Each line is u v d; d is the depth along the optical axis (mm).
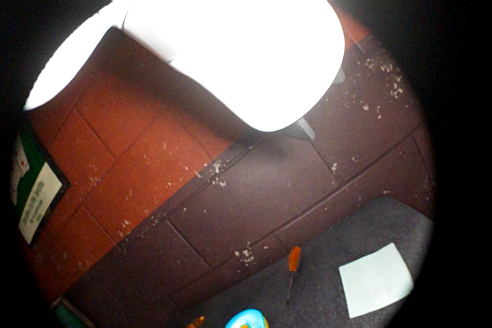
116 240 553
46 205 551
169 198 487
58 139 498
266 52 58
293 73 65
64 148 502
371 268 263
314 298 301
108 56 416
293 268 377
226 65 60
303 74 67
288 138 406
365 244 315
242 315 336
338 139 390
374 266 262
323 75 71
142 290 591
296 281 365
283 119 81
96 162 495
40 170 520
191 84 407
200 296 557
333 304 267
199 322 444
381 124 366
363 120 371
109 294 627
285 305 332
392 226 299
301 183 426
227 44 53
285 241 468
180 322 518
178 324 515
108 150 480
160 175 475
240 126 415
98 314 678
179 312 591
